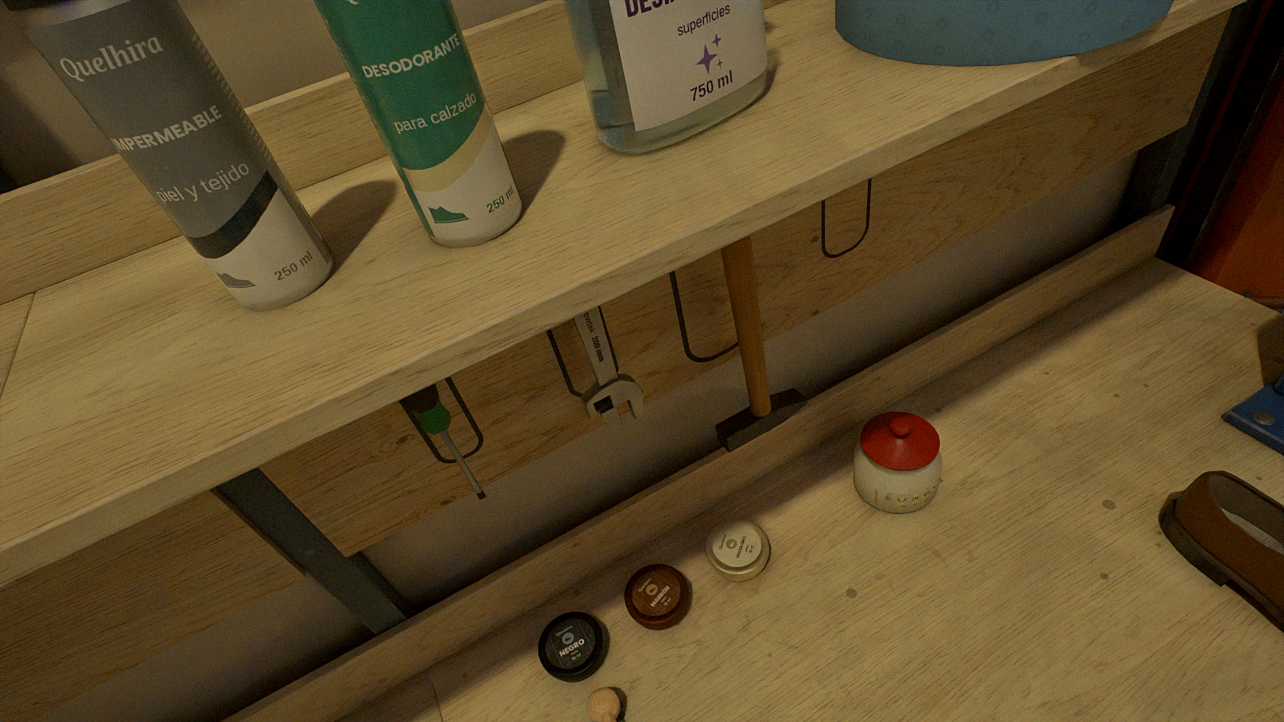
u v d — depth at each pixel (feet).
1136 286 3.321
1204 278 3.537
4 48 1.221
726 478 2.792
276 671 2.481
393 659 2.461
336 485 1.918
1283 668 2.082
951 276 3.031
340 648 2.571
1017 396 2.986
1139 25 1.210
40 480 0.900
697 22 1.120
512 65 1.466
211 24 1.336
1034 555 2.472
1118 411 2.837
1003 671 2.219
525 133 1.404
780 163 1.129
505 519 2.583
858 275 2.460
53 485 0.888
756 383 2.182
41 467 0.919
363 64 0.916
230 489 1.790
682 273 2.062
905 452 2.543
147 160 0.908
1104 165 2.789
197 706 2.397
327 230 1.259
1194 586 2.296
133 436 0.930
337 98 1.348
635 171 1.202
